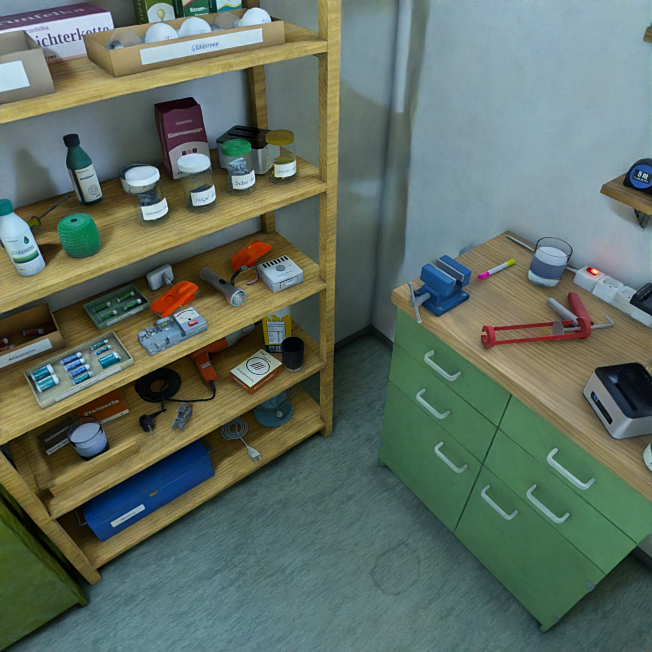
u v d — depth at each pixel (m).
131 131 1.247
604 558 1.133
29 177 1.157
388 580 1.636
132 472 1.421
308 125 1.574
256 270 1.471
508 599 1.592
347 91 1.593
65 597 1.433
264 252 1.566
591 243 1.356
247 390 1.627
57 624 1.515
